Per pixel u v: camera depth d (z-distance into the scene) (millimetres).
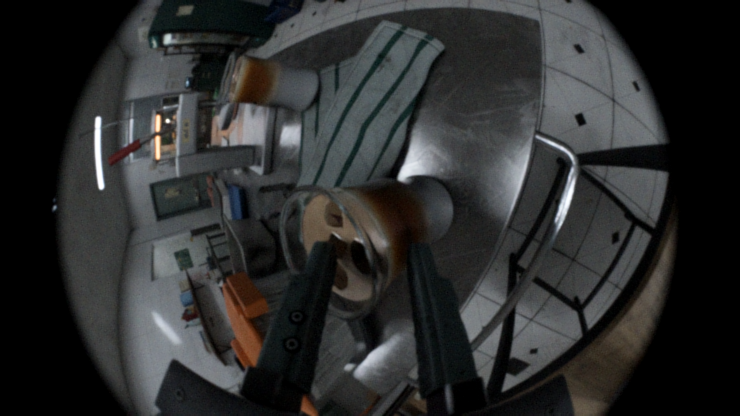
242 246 369
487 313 986
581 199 548
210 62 2289
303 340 53
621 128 264
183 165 273
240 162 383
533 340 775
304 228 131
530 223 763
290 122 324
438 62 152
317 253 91
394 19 159
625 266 334
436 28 137
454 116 162
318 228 121
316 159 293
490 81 129
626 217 324
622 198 350
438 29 137
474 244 179
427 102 174
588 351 85
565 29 262
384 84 195
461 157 169
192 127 261
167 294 1677
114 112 990
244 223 459
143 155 2174
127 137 1610
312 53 253
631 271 290
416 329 68
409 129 195
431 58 146
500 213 157
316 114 273
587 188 514
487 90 134
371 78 201
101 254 812
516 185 142
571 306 531
